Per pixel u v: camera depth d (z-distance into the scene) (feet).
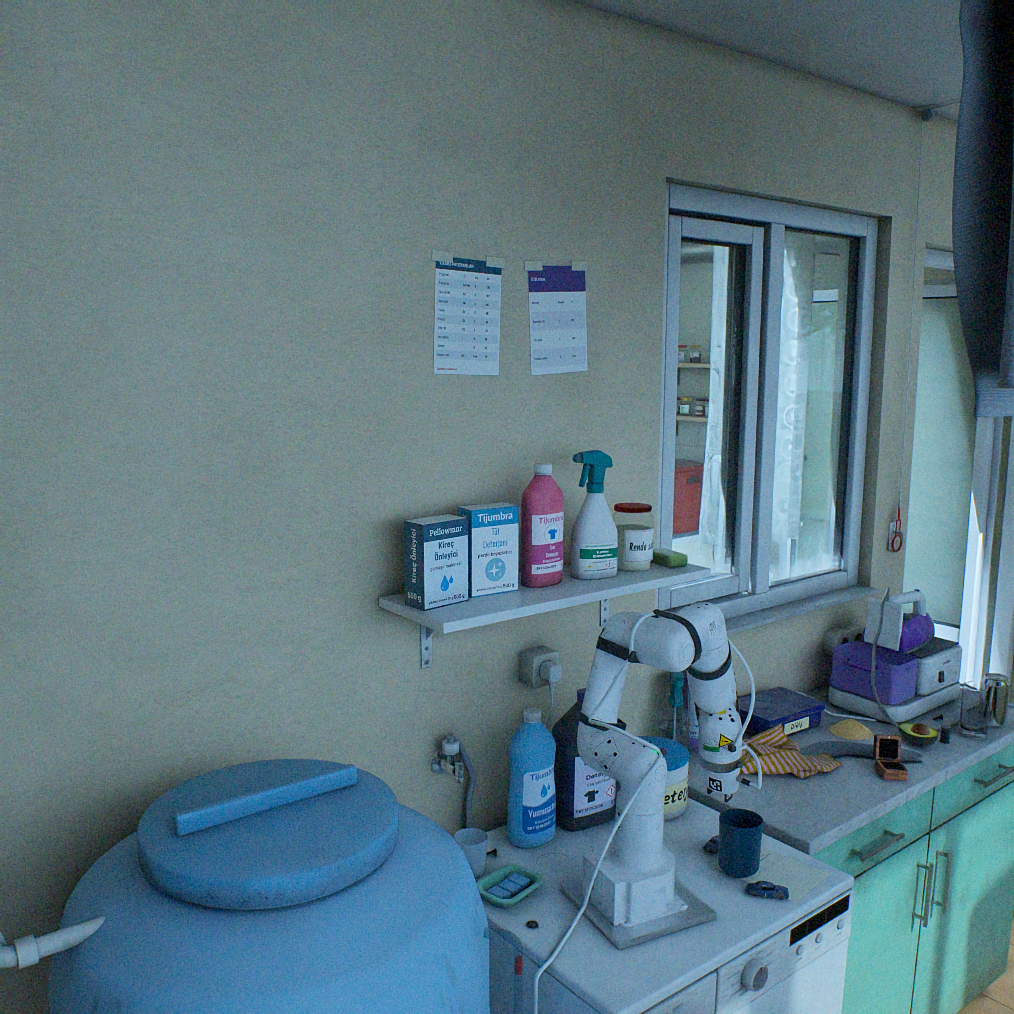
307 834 3.920
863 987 6.764
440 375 5.680
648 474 6.881
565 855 5.776
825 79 7.560
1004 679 7.552
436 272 5.564
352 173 5.158
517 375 6.034
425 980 3.682
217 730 5.099
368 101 5.158
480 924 4.167
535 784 5.807
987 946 8.071
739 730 5.442
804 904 5.242
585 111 6.093
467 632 6.056
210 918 3.637
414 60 5.295
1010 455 11.338
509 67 5.691
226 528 4.986
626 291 6.516
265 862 3.705
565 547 6.477
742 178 7.096
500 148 5.729
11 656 4.411
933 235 8.845
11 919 4.552
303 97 4.929
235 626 5.087
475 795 6.274
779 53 6.912
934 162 8.705
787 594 8.348
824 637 8.553
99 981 3.499
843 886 5.455
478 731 6.218
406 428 5.583
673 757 6.259
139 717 4.826
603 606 6.756
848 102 7.785
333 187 5.102
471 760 6.214
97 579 4.612
